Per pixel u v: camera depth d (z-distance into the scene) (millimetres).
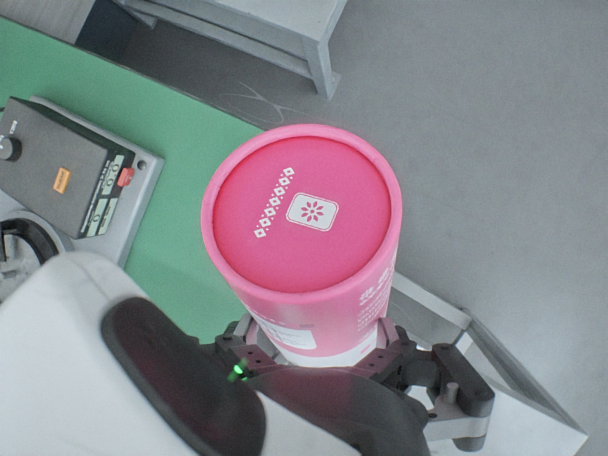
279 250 189
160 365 62
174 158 539
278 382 119
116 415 51
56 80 561
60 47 561
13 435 54
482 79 1273
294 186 204
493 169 1265
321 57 873
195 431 53
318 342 225
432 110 1288
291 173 208
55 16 998
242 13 731
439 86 1287
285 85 1335
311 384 116
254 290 175
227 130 533
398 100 1299
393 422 105
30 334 56
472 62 1277
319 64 924
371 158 203
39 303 57
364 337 252
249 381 126
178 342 70
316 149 213
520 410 513
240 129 531
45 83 563
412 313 1284
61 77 560
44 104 530
